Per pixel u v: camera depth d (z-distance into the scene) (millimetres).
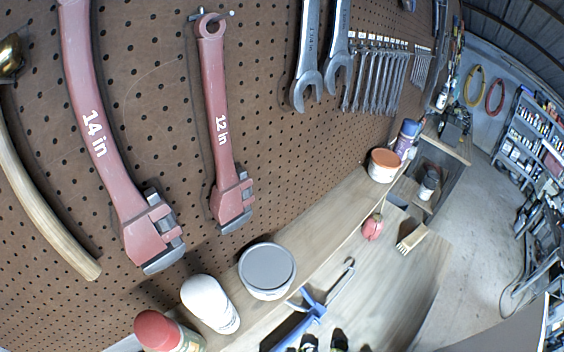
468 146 1667
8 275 69
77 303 189
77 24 69
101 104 126
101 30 105
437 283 727
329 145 527
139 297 300
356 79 460
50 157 119
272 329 626
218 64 194
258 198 424
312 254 552
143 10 124
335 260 834
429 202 2057
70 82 92
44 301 129
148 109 190
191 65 199
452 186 1676
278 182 446
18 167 73
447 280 1592
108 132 141
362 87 501
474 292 1431
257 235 498
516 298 1186
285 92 326
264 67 271
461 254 1792
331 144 532
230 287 473
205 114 248
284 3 225
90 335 220
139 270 278
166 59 174
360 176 788
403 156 800
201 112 242
